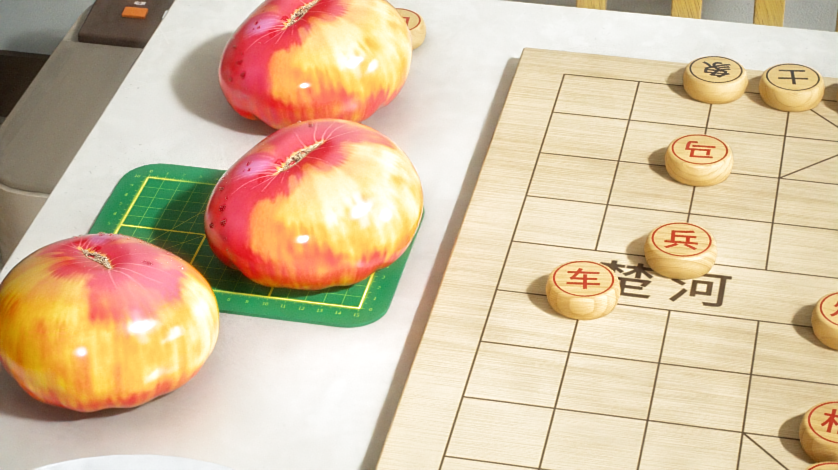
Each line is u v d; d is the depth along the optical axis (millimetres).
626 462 1029
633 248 1175
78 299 1050
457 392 1074
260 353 1121
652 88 1315
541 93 1311
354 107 1279
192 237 1205
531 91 1313
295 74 1265
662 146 1261
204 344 1076
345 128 1173
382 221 1138
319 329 1138
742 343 1105
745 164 1244
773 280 1150
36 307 1054
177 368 1066
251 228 1134
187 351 1066
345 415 1079
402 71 1295
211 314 1082
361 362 1114
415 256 1192
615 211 1205
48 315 1049
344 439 1064
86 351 1042
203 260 1187
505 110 1295
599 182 1230
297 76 1264
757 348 1101
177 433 1069
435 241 1204
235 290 1163
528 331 1115
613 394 1072
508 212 1205
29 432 1070
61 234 1213
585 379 1082
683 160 1222
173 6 1431
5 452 1058
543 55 1349
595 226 1193
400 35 1294
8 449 1060
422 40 1382
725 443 1040
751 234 1186
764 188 1223
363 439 1064
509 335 1112
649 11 2438
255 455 1054
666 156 1232
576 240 1182
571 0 2452
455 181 1254
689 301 1135
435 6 1428
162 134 1299
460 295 1141
